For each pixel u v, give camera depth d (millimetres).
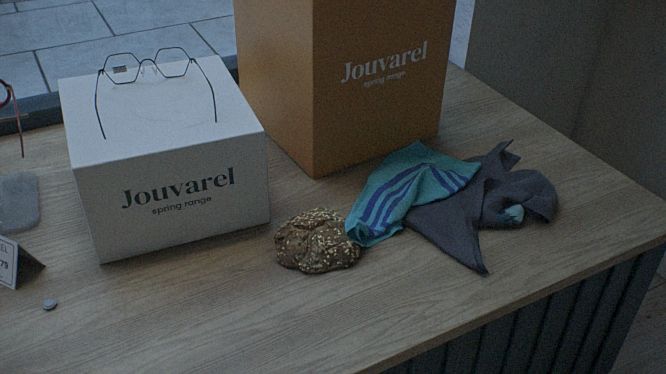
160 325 770
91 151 782
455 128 1140
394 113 1030
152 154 784
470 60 1324
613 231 923
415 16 943
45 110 1108
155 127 828
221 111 864
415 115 1061
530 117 1175
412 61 990
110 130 821
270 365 727
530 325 920
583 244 900
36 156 1048
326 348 747
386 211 915
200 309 791
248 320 779
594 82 1541
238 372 718
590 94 1562
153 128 826
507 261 869
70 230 905
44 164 1031
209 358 733
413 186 946
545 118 1561
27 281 825
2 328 764
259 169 861
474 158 1041
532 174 980
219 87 917
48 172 1014
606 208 965
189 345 747
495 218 913
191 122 840
